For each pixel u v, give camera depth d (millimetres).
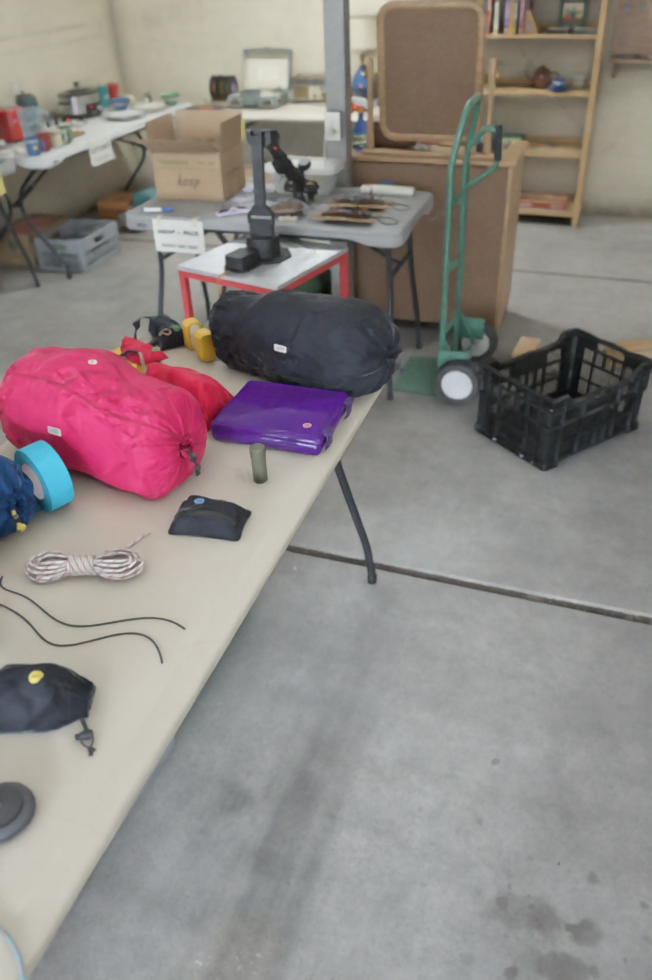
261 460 1531
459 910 1568
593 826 1705
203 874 1652
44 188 5452
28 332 4102
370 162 3485
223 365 2012
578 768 1828
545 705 1984
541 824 1715
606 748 1870
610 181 5304
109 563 1377
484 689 2036
